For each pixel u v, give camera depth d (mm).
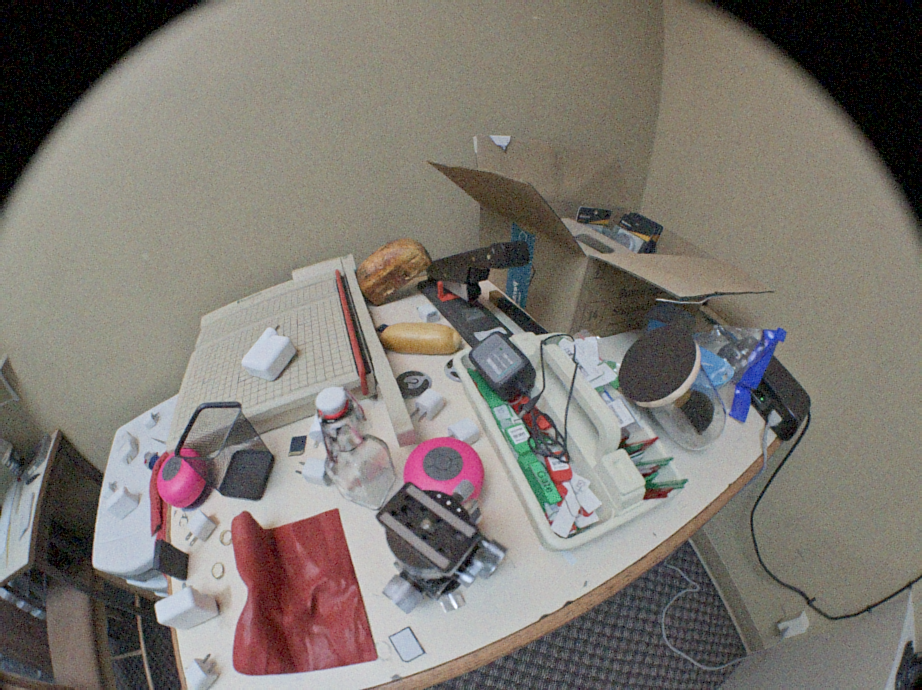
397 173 507
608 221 624
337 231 566
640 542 329
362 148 433
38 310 205
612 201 626
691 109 341
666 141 498
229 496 351
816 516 494
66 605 371
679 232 669
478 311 542
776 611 635
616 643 862
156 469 402
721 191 459
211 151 288
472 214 649
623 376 363
